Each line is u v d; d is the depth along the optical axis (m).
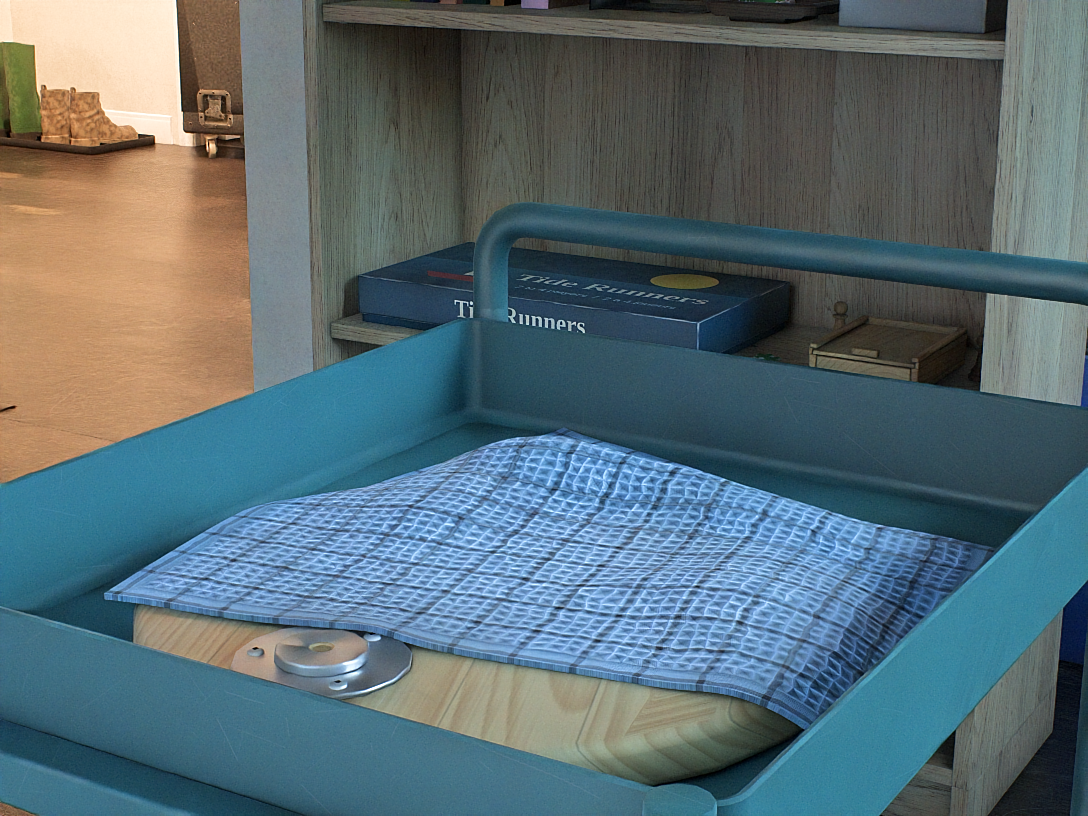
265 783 0.544
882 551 0.736
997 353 1.751
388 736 0.515
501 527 0.746
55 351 3.749
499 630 0.650
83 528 0.741
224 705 0.545
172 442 0.779
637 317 1.974
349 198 2.161
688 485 0.771
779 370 0.877
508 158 2.315
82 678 0.573
